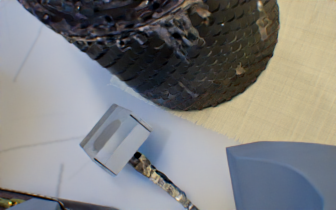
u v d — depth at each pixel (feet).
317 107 0.690
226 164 0.716
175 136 0.759
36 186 0.822
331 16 0.724
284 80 0.720
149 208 0.738
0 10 0.980
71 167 0.808
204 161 0.729
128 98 0.810
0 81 0.922
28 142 0.855
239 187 0.399
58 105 0.857
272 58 0.737
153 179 0.638
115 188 0.768
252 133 0.712
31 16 0.945
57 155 0.826
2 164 0.861
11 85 0.909
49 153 0.833
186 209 0.676
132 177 0.763
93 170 0.792
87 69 0.858
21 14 0.956
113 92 0.824
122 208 0.753
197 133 0.747
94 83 0.844
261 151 0.388
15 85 0.906
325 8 0.731
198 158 0.734
